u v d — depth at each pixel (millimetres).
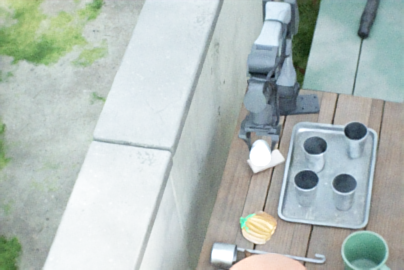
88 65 4106
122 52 4132
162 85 2512
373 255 2439
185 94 2484
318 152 2669
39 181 3733
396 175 2631
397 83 3265
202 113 2742
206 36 2614
